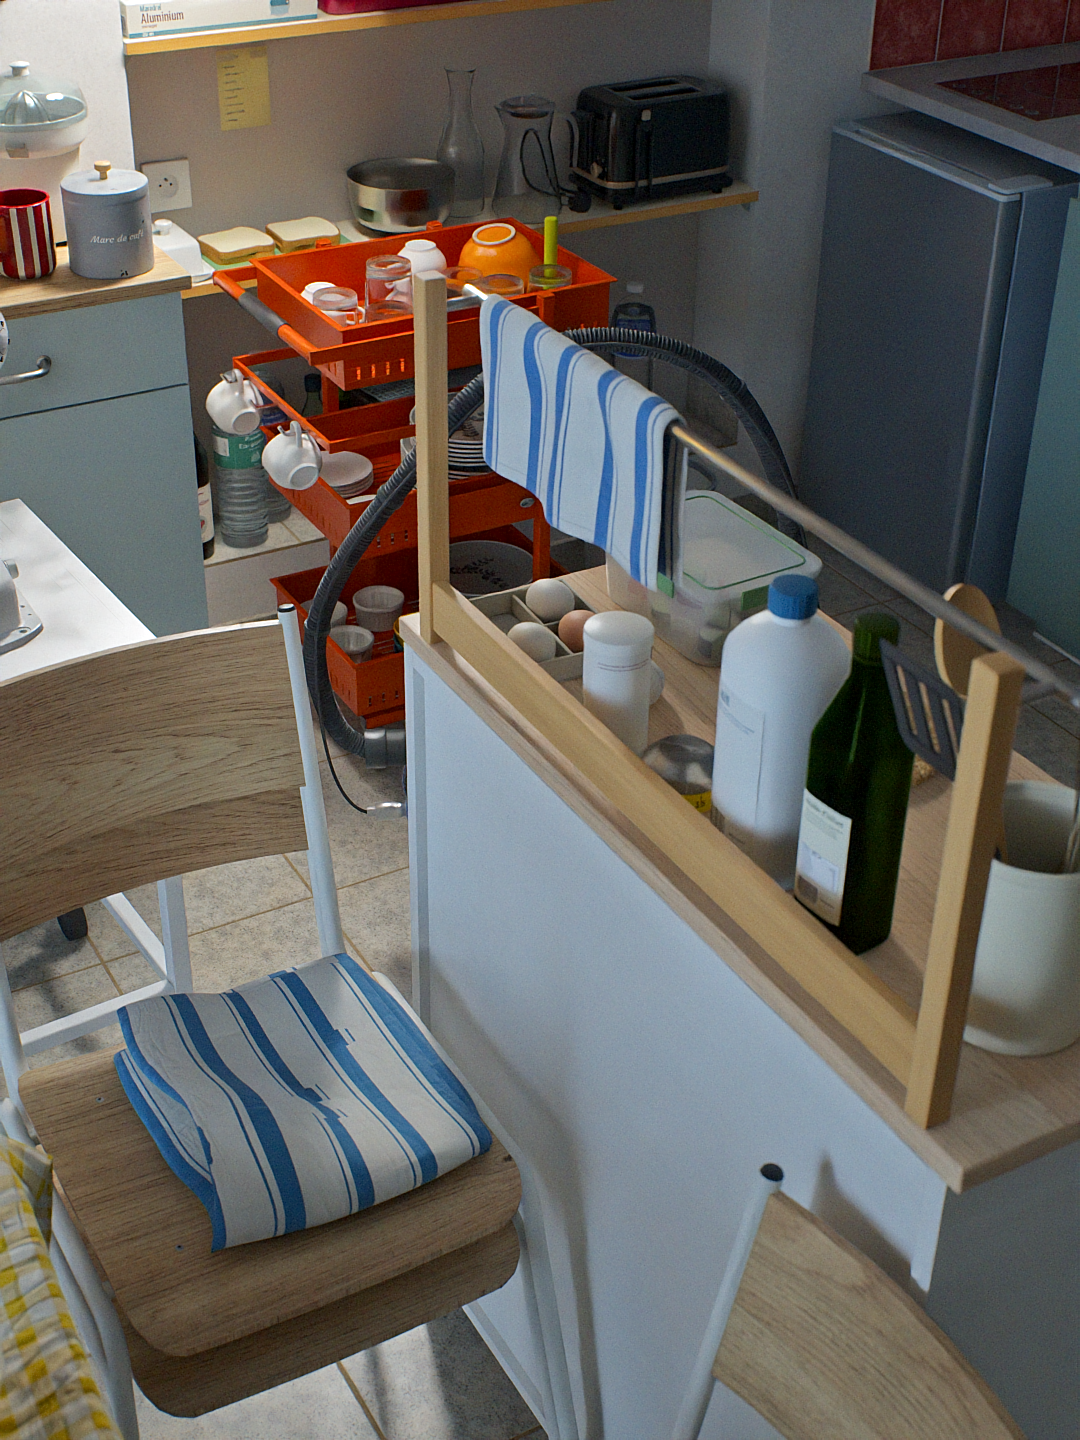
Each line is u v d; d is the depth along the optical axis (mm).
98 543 2856
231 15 3053
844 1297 1379
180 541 2922
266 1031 1926
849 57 3664
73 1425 1292
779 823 1480
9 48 2909
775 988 1426
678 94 3594
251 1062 1871
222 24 3053
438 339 1680
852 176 3638
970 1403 1281
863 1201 1415
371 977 2005
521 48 3524
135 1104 1850
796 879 1456
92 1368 2261
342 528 3087
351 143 3447
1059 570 3530
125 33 3001
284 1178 1721
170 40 3010
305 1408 2219
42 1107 1865
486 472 3204
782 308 3868
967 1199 1315
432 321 1669
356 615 3490
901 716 1254
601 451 1571
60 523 2811
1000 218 3327
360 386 2948
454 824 1916
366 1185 1738
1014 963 1325
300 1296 1698
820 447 3940
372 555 3104
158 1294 1677
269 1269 1708
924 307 3552
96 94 3005
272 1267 1710
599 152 3542
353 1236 1742
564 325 3078
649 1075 1674
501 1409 2222
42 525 2500
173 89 3245
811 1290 1402
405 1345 2295
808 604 1417
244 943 2915
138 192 2661
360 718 3286
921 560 3746
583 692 1661
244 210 3408
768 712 1429
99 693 1894
